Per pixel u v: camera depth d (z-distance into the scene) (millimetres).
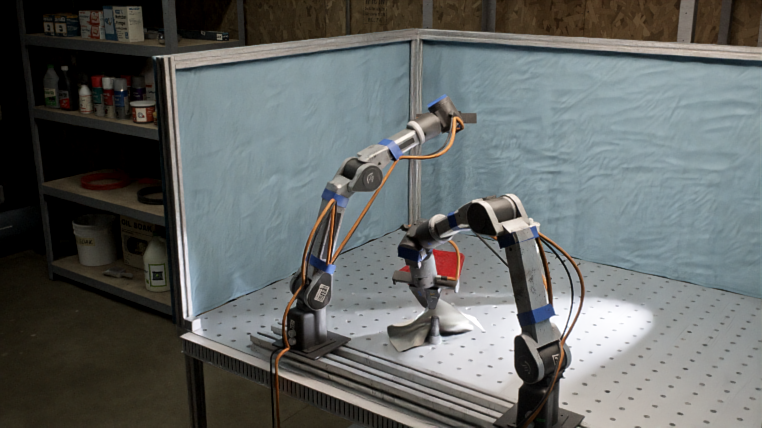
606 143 2394
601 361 1878
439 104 1883
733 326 2059
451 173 2746
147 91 4172
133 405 3317
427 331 1969
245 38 3990
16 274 4714
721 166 2213
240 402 3340
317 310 1809
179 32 4031
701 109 2215
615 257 2464
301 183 2364
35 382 3498
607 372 1827
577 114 2429
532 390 1488
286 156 2290
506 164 2607
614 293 2265
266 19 3882
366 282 2342
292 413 3259
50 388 3449
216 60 1981
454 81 2655
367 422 1695
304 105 2319
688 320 2094
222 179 2117
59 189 4369
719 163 2214
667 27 2815
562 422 1534
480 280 2357
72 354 3749
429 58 2689
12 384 3482
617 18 2908
